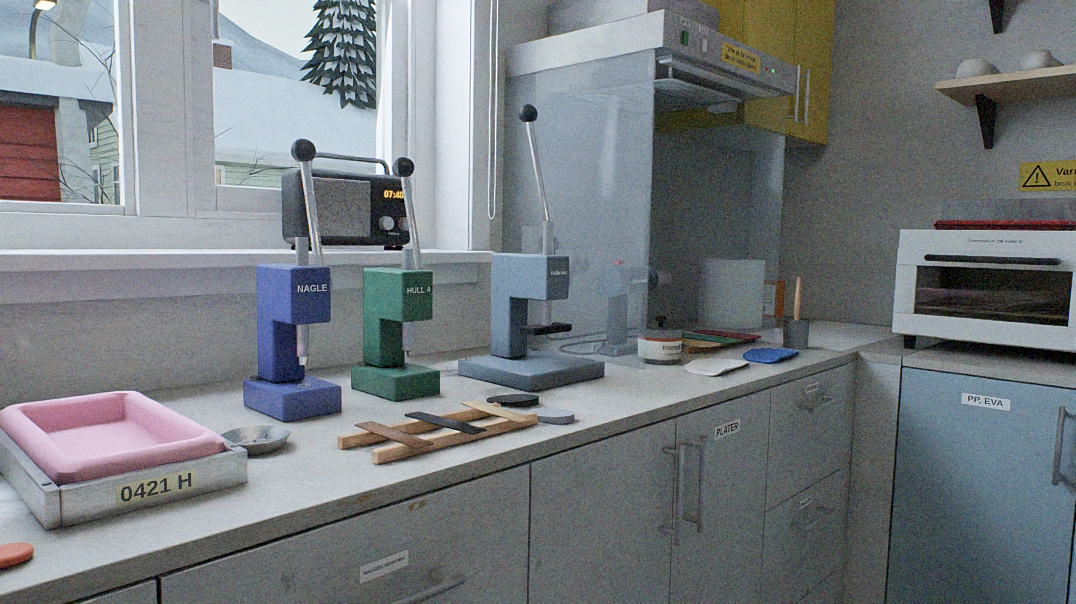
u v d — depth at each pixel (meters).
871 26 2.216
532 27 1.686
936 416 1.583
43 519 0.609
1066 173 1.891
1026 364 1.552
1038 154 1.936
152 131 1.220
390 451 0.805
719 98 1.684
